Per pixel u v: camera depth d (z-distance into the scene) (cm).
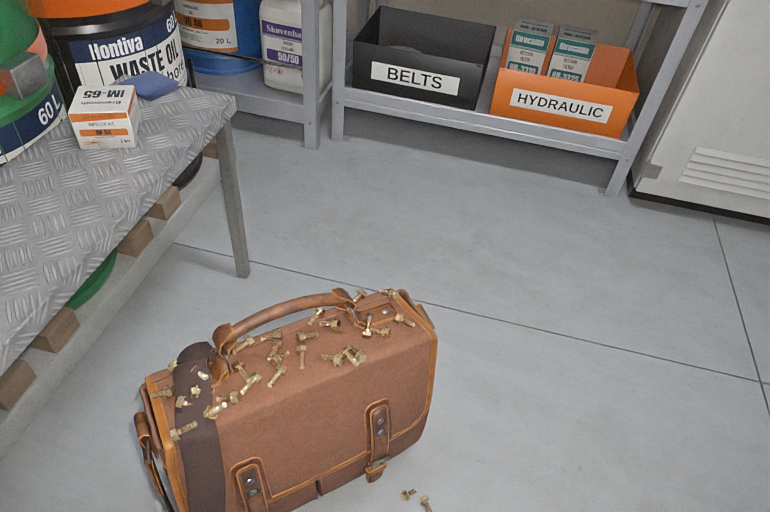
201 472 66.2
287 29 151.2
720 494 97.0
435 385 108.4
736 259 142.1
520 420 104.3
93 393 101.5
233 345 67.1
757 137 132.0
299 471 76.3
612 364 115.3
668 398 110.4
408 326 78.6
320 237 136.0
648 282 133.6
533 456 99.4
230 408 66.7
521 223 145.8
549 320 122.5
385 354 74.3
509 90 148.4
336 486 88.0
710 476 99.2
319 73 158.8
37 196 74.4
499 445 100.4
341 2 138.4
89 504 87.8
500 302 125.3
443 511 91.2
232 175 104.5
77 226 70.9
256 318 67.3
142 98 94.1
